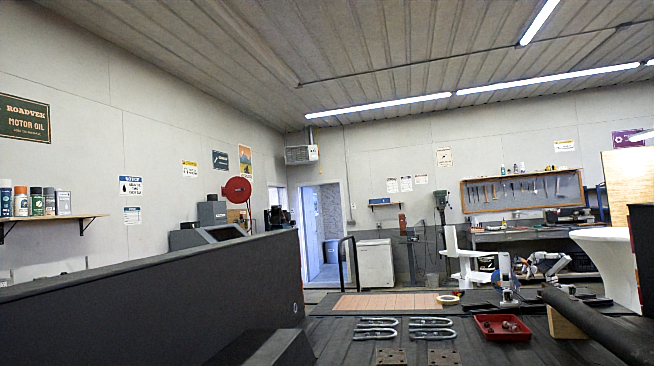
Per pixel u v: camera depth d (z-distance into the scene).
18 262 2.224
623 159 3.901
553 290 1.502
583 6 3.231
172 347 0.932
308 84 4.602
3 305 0.566
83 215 2.482
